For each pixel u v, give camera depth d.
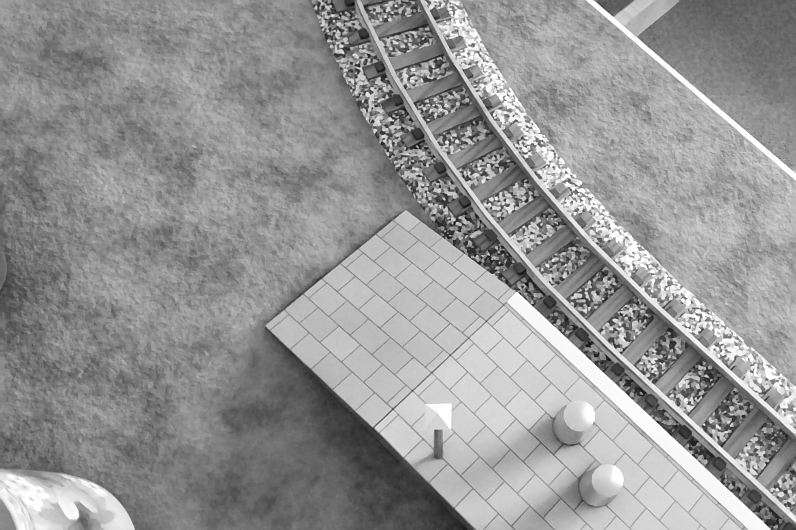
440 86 0.481
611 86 0.508
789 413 0.445
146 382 0.397
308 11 0.490
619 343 0.443
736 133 0.511
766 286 0.475
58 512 0.315
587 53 0.514
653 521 0.384
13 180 0.422
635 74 0.514
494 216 0.458
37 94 0.441
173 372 0.401
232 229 0.432
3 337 0.393
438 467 0.376
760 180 0.501
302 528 0.385
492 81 0.490
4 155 0.426
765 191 0.499
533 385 0.398
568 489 0.383
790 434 0.436
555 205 0.460
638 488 0.389
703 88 1.565
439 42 0.489
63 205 0.422
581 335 0.437
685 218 0.482
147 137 0.443
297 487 0.391
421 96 0.476
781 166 0.509
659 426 0.401
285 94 0.467
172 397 0.396
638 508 0.385
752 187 0.498
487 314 0.408
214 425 0.395
